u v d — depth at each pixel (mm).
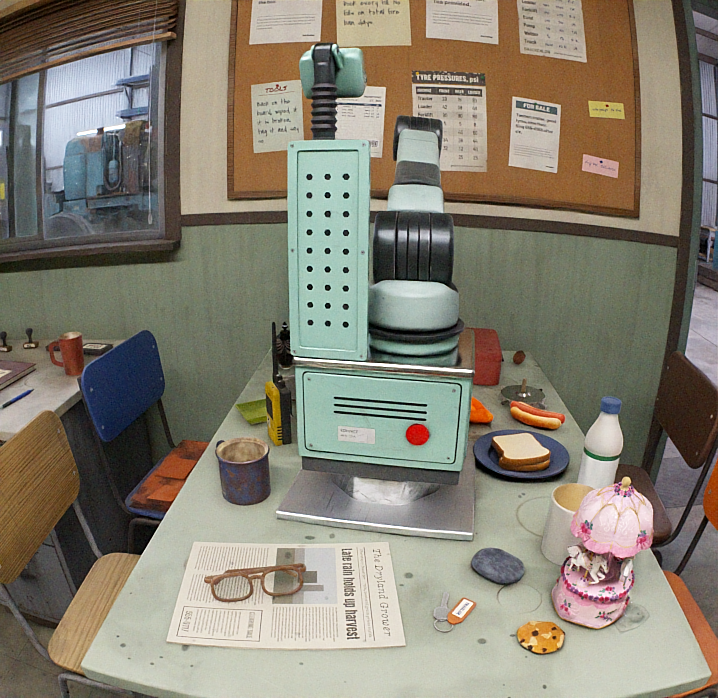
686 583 1581
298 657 580
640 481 1452
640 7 1240
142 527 1751
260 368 1485
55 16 1371
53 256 1581
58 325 1733
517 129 1425
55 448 1009
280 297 1655
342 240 728
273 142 1485
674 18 1229
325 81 660
